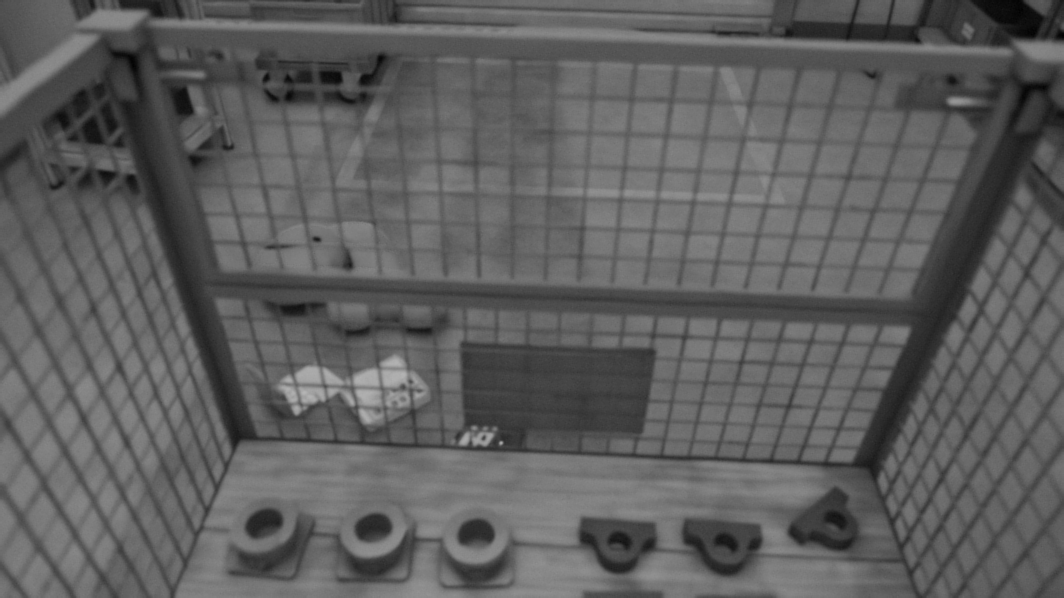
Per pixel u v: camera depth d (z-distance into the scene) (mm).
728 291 1215
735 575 1305
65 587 958
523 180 2563
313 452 1493
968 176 1067
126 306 1084
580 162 2663
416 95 3054
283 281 1239
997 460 1682
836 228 2376
